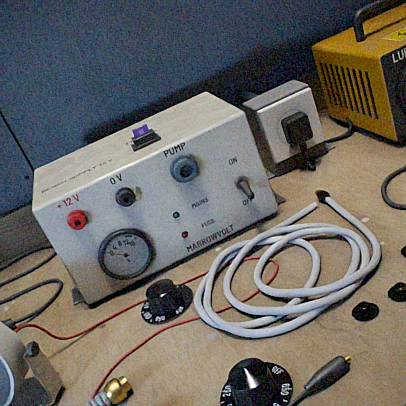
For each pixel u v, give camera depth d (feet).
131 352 1.763
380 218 1.921
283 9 2.877
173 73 2.822
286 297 1.726
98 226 1.972
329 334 1.515
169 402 1.510
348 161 2.399
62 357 1.887
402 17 2.504
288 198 2.302
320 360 1.443
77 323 2.044
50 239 1.938
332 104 2.740
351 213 2.019
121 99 2.789
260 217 2.168
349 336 1.480
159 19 2.704
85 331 1.952
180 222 2.068
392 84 2.188
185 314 1.844
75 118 2.754
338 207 2.035
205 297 1.839
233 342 1.631
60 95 2.691
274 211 2.179
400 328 1.439
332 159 2.475
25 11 2.510
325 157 2.521
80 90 2.712
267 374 1.364
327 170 2.397
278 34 2.918
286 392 1.375
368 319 1.503
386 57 2.135
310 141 2.469
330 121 2.884
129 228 2.012
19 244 2.830
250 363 1.394
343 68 2.450
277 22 2.892
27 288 2.419
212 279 1.923
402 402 1.242
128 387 1.572
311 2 2.909
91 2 2.581
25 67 2.596
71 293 2.267
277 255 1.954
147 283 2.113
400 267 1.653
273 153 2.435
